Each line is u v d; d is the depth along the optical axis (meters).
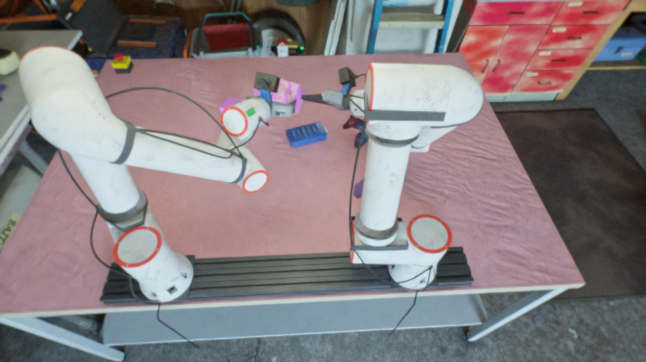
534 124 2.793
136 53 2.252
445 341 1.795
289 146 1.399
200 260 1.052
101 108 0.577
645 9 2.317
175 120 1.483
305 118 1.500
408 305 1.679
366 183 0.775
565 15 2.320
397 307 1.672
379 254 0.869
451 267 1.048
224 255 1.106
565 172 2.491
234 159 0.813
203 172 0.750
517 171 1.334
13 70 1.445
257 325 1.614
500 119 2.824
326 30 2.445
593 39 2.481
